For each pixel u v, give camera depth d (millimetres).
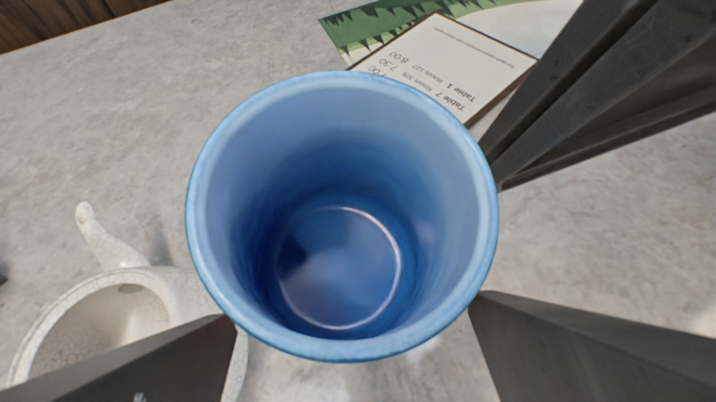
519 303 83
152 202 350
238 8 530
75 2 572
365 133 133
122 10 609
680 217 301
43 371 226
